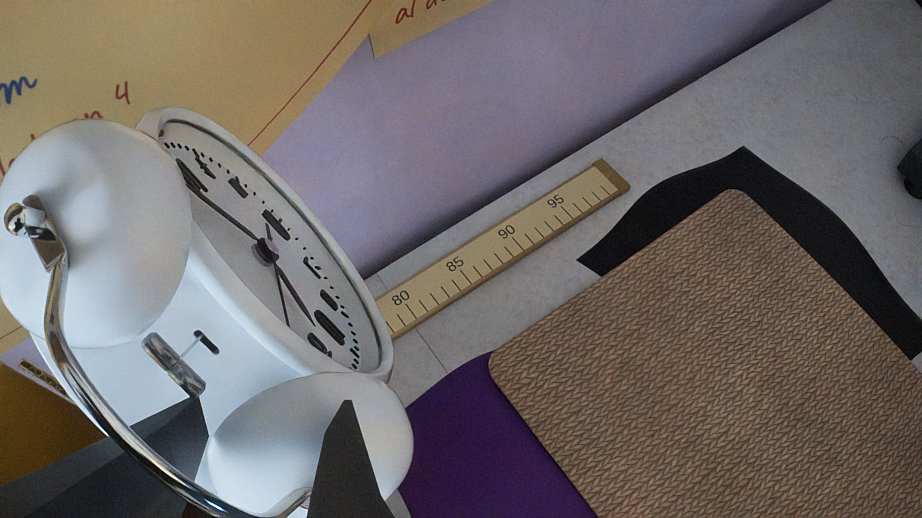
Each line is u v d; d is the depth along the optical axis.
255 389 0.139
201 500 0.092
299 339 0.139
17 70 0.174
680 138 0.535
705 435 0.405
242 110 0.243
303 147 0.380
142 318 0.111
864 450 0.384
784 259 0.462
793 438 0.395
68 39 0.178
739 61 0.577
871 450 0.383
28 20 0.165
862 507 0.365
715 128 0.537
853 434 0.390
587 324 0.454
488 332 0.464
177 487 0.090
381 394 0.132
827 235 0.474
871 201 0.486
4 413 0.221
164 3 0.190
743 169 0.513
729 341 0.435
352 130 0.394
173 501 0.109
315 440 0.119
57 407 0.248
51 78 0.184
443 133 0.449
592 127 0.564
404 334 0.469
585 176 0.516
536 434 0.418
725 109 0.547
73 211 0.103
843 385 0.408
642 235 0.491
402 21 0.303
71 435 0.260
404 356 0.461
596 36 0.464
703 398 0.417
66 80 0.188
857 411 0.398
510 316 0.468
